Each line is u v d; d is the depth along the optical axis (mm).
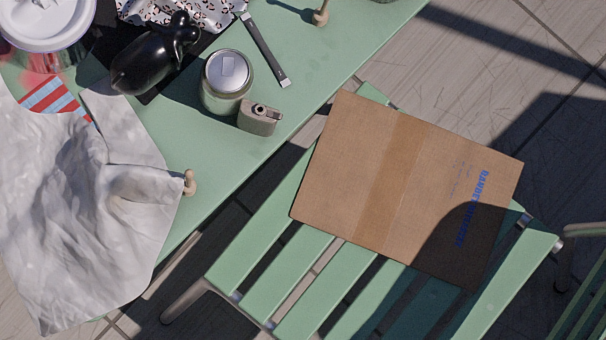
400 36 2836
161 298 2742
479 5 2848
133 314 2736
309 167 2338
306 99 2051
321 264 2756
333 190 2332
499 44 2835
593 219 2775
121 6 2071
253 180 2783
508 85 2820
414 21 2842
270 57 2054
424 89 2817
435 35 2837
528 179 2788
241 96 1950
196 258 2756
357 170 2338
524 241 2337
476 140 2800
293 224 2769
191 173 1919
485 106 2812
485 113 2810
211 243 2761
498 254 2761
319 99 2051
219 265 2313
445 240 2327
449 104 2812
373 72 2823
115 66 1967
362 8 2075
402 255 2318
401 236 2321
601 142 2802
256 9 2074
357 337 2303
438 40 2835
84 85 2052
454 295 2318
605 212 2777
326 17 2045
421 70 2824
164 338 2728
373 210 2329
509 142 2800
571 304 2147
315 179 2335
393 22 2072
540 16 2846
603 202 2781
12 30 1915
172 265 2753
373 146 2345
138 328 2731
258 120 1961
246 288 2746
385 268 2322
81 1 1938
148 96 2049
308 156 2346
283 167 2788
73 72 2056
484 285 2324
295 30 2069
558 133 2804
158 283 2747
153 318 2735
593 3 2851
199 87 1999
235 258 2315
